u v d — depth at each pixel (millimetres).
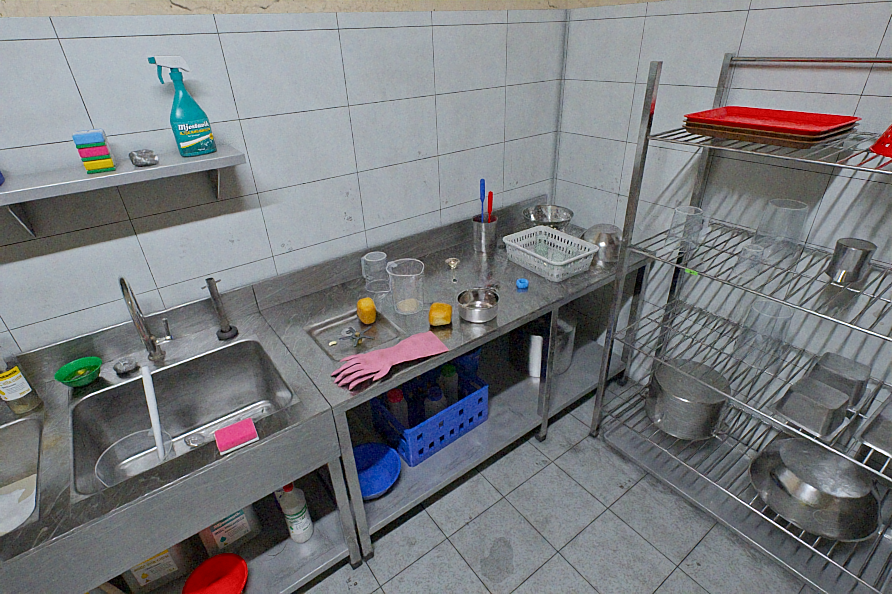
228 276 1704
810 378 1492
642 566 1679
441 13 1806
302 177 1727
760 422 2050
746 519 1818
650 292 2294
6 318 1364
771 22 1566
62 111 1264
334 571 1708
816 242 1664
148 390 1302
